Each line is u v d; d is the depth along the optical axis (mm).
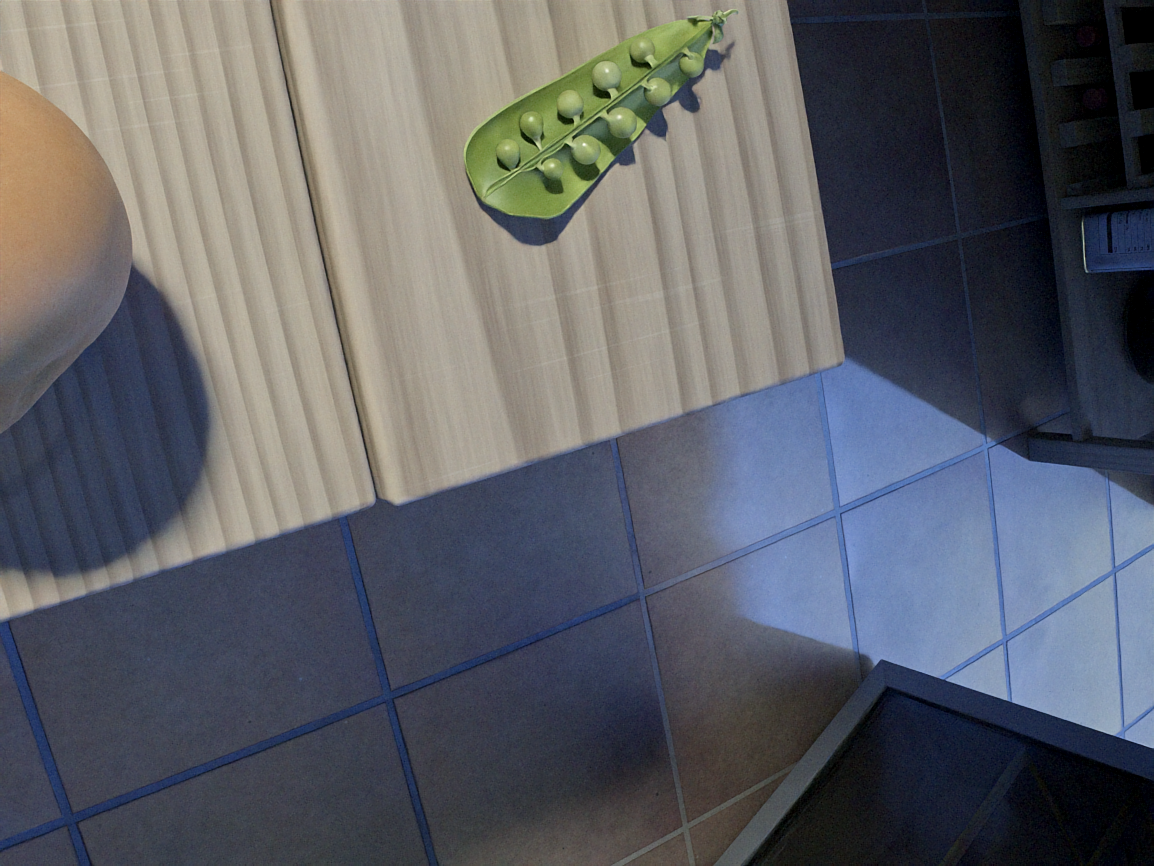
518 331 254
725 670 1412
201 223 213
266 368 222
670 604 1355
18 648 944
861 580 1544
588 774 1302
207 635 1041
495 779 1231
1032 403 1750
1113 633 1942
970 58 1620
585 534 1279
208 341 215
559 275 260
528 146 249
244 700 1065
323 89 225
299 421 227
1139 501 1962
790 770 1493
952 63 1597
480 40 244
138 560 210
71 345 159
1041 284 1747
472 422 249
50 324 148
